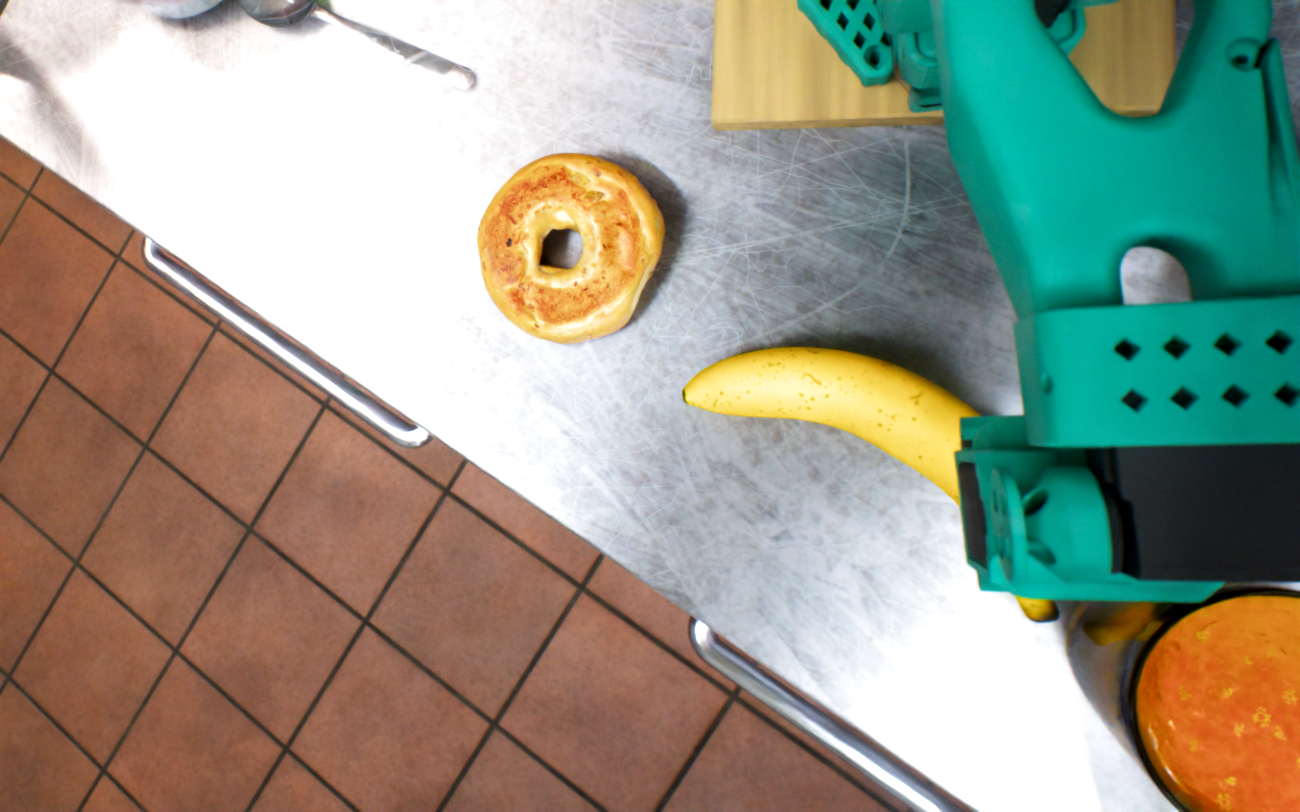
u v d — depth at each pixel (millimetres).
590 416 523
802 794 1221
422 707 1390
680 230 519
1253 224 224
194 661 1515
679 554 499
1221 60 230
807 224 499
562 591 1346
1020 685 445
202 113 626
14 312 1710
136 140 640
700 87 525
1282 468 212
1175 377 218
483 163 560
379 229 576
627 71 539
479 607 1381
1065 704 438
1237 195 225
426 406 553
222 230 611
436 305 559
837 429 482
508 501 1386
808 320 493
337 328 577
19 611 1631
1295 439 210
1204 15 239
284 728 1454
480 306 550
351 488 1466
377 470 1456
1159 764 344
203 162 621
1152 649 349
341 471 1474
